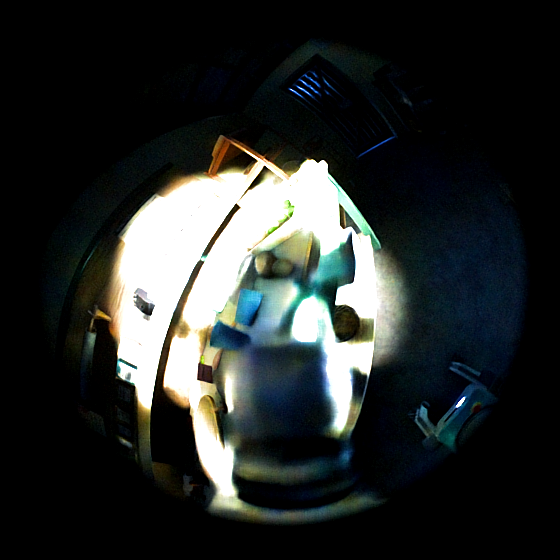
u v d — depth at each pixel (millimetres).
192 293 773
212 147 1031
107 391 233
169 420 424
